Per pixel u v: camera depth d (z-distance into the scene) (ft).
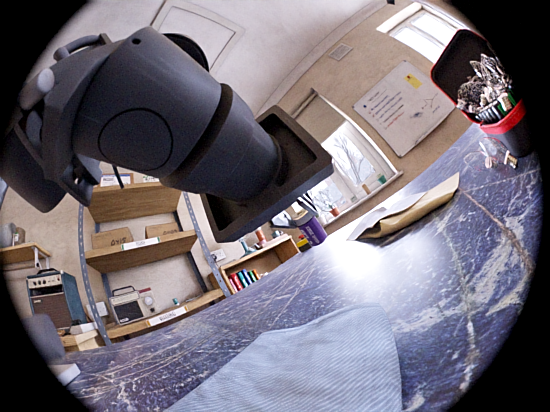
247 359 0.164
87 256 1.112
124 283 2.047
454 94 0.241
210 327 0.629
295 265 1.499
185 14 1.124
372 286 0.329
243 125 0.188
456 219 0.221
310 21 2.190
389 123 2.781
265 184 0.309
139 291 1.669
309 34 2.680
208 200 0.399
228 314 0.785
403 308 0.171
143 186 2.393
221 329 0.554
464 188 0.263
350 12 1.713
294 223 0.618
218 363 0.264
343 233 1.670
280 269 1.793
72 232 1.519
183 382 0.169
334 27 2.424
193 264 3.363
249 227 0.355
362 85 2.971
